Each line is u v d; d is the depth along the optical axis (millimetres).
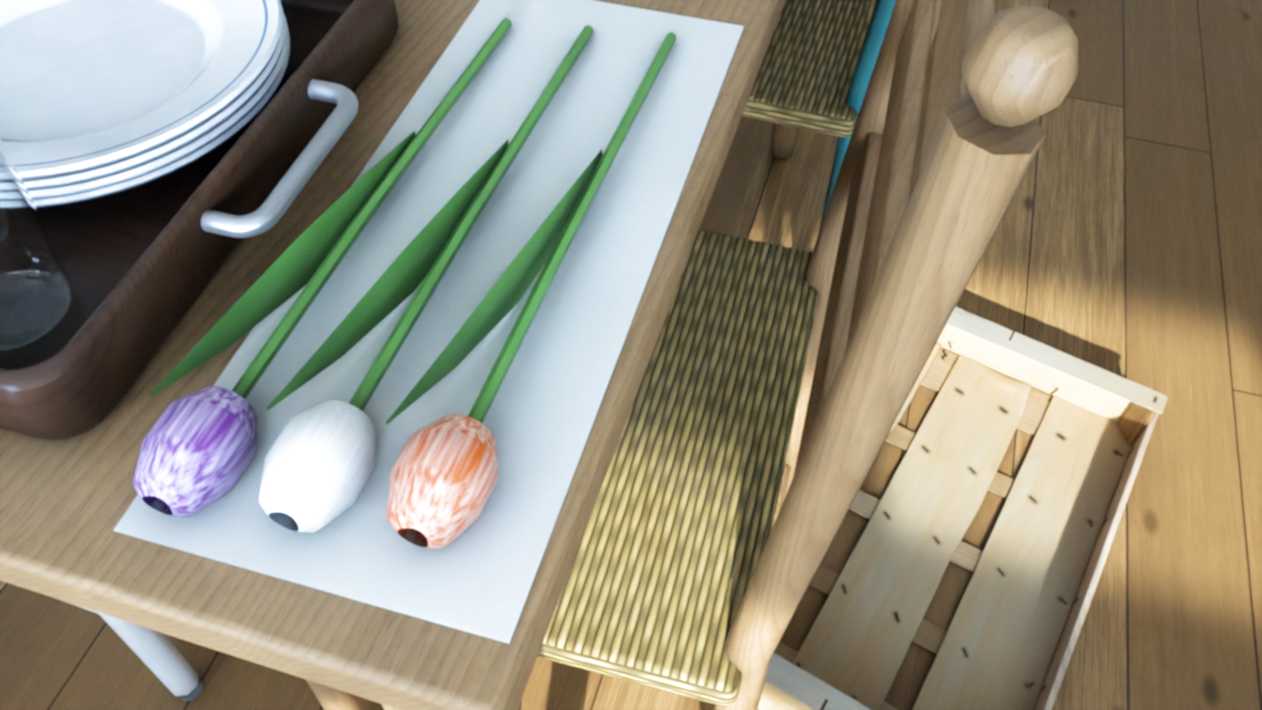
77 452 405
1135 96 1791
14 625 1146
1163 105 1775
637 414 786
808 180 1640
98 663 1119
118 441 409
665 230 489
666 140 532
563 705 1095
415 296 440
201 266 450
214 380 429
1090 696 1107
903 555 1204
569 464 403
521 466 403
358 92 556
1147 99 1786
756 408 791
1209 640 1150
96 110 496
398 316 452
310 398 423
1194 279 1509
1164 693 1110
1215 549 1223
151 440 375
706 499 738
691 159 522
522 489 396
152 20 545
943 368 1392
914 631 1143
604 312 455
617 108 548
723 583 696
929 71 1831
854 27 1124
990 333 1330
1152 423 1267
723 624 677
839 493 477
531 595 368
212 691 1101
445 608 364
